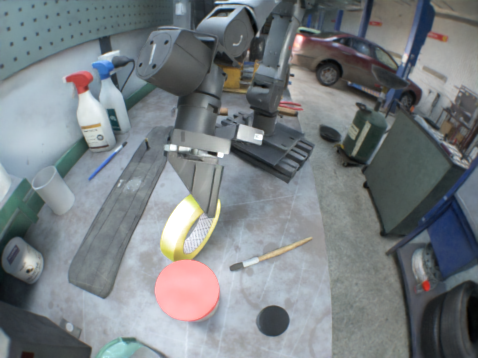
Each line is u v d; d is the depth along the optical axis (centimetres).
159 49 15.7
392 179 120.8
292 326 23.3
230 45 21.7
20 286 18.7
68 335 15.8
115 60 47.3
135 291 25.4
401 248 104.2
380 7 582.2
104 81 43.8
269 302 26.3
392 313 83.3
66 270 24.8
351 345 73.4
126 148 50.9
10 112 21.2
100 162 46.1
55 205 30.8
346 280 105.7
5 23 10.1
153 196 39.7
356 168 190.6
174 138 20.1
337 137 228.0
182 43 15.6
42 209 32.8
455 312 39.3
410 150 101.4
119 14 43.8
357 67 348.9
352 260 116.1
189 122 22.8
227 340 21.7
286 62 36.4
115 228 32.4
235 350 20.6
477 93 211.2
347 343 74.9
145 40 67.3
